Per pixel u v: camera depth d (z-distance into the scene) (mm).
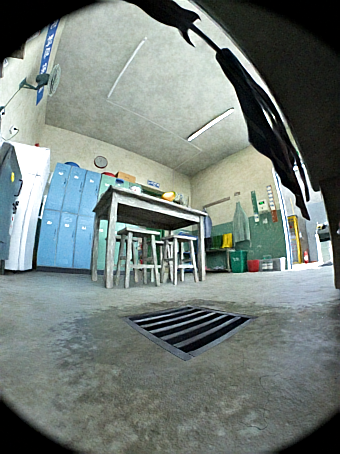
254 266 2734
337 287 489
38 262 1761
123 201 1204
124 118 2590
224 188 3814
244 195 3358
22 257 1145
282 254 2570
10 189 768
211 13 111
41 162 1363
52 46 829
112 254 1066
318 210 4501
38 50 660
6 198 729
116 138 3115
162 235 4105
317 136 352
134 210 1585
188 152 3729
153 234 1312
